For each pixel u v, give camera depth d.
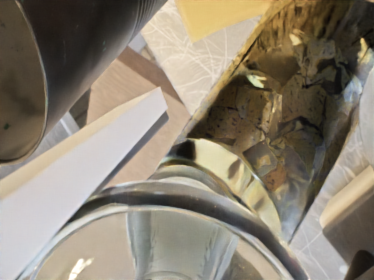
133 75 1.343
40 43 0.342
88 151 0.138
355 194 0.529
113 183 1.492
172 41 0.580
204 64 0.575
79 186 0.133
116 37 0.394
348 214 0.528
